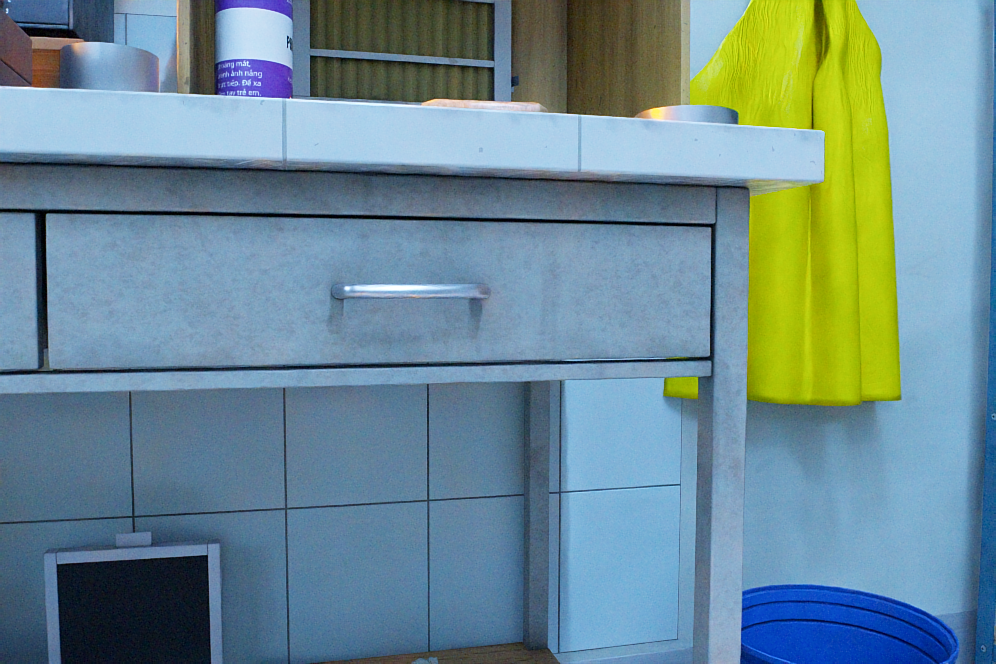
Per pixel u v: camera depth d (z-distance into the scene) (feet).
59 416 3.500
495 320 2.005
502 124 1.846
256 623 3.744
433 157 1.811
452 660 3.711
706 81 4.059
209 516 3.673
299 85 3.200
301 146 1.741
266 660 3.763
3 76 2.028
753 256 4.155
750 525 4.359
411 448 3.885
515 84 3.407
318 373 1.914
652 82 2.754
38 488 3.492
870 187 4.151
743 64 4.112
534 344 2.032
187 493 3.645
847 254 3.985
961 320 4.639
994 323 4.453
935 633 3.368
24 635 3.502
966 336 4.653
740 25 4.089
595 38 3.245
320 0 3.223
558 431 4.061
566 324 2.050
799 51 4.050
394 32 3.297
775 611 3.789
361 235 1.917
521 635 4.063
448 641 3.972
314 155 1.749
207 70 2.745
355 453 3.821
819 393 4.053
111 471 3.562
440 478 3.926
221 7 2.268
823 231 4.041
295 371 1.901
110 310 1.790
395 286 1.832
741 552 2.195
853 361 3.980
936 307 4.592
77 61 1.975
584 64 3.367
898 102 4.470
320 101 1.748
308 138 1.744
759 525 4.372
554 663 3.681
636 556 4.196
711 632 2.186
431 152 1.810
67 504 3.524
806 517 4.442
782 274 4.030
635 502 4.181
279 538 3.753
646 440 4.180
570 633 4.127
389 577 3.887
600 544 4.144
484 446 3.972
